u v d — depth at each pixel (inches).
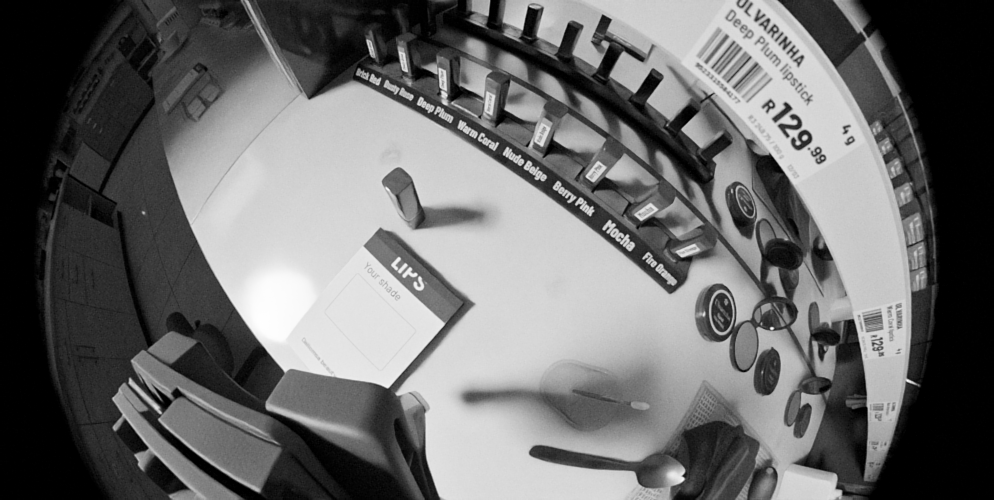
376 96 11.15
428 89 10.47
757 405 8.90
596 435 8.40
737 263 10.73
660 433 8.49
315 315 8.26
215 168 9.66
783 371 9.48
